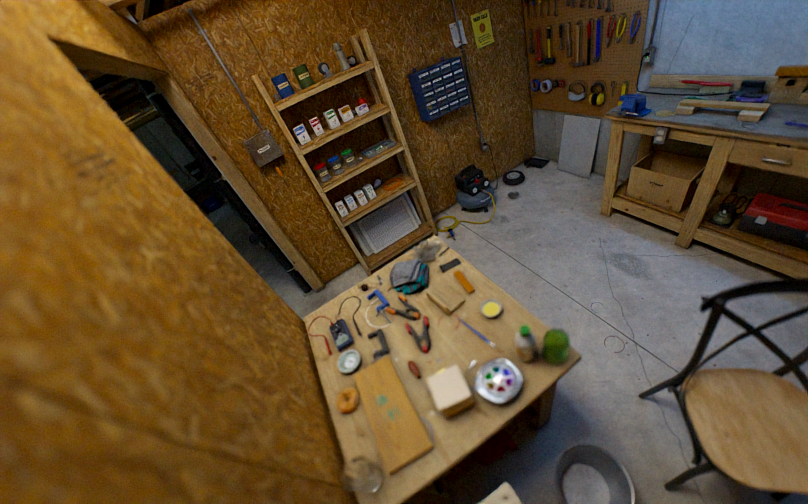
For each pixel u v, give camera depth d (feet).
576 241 7.009
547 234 7.540
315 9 5.442
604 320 5.258
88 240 1.339
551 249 7.101
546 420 4.236
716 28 4.499
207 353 1.796
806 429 2.256
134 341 1.294
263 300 3.349
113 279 1.372
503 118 9.289
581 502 3.418
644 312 5.071
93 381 0.998
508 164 10.434
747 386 2.692
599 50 6.513
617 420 3.987
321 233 8.140
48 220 1.167
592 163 8.769
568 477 3.677
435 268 4.222
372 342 3.572
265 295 3.511
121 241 1.576
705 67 4.961
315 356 3.676
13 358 0.791
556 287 6.220
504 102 8.988
